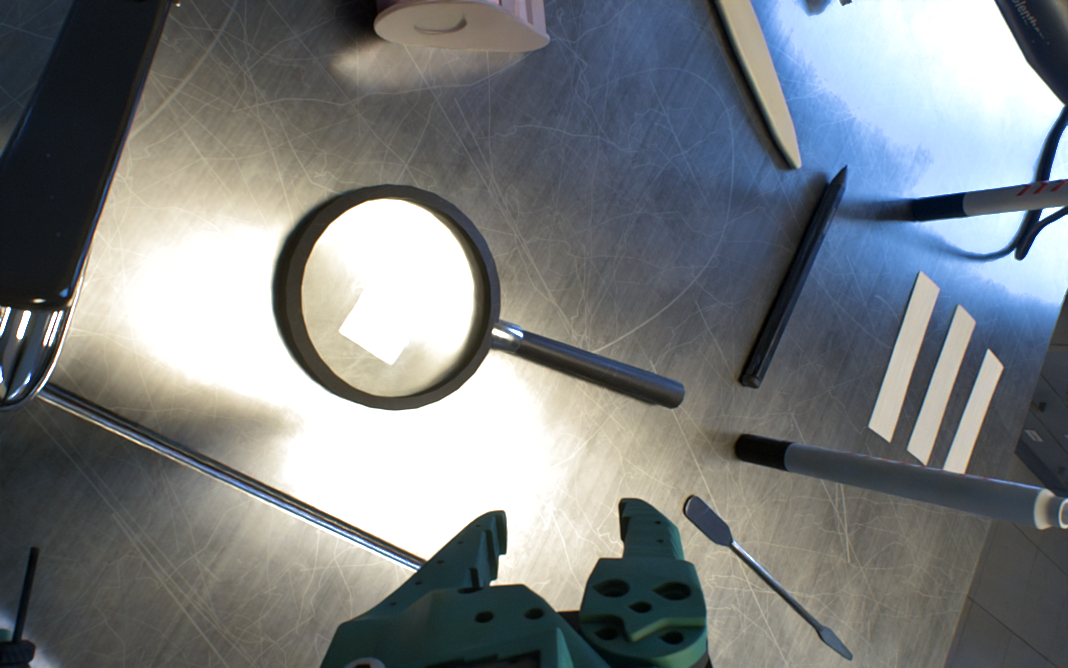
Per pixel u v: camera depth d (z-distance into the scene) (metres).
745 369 0.384
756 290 0.386
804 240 0.400
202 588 0.248
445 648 0.109
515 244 0.308
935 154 0.469
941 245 0.476
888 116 0.441
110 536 0.233
